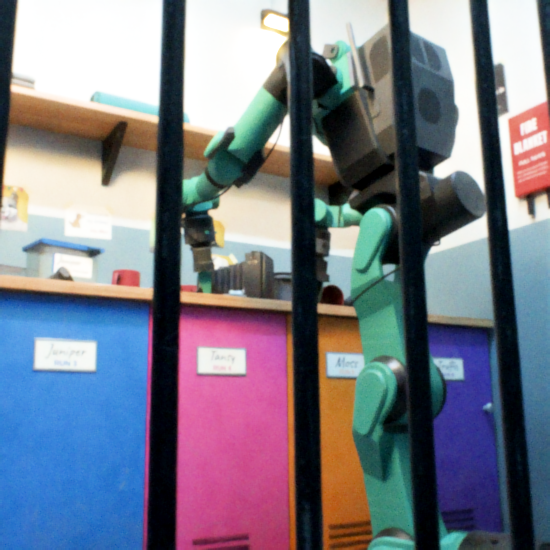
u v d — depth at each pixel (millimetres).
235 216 2500
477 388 2324
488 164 385
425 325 332
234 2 2682
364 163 1553
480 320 2351
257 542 1798
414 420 322
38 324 1611
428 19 2856
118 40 2385
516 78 2416
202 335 1828
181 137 282
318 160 2478
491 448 2306
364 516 1988
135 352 1723
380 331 1505
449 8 2752
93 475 1612
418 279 335
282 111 1578
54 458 1574
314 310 300
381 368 1435
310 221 307
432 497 314
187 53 2524
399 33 363
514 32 2444
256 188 2571
